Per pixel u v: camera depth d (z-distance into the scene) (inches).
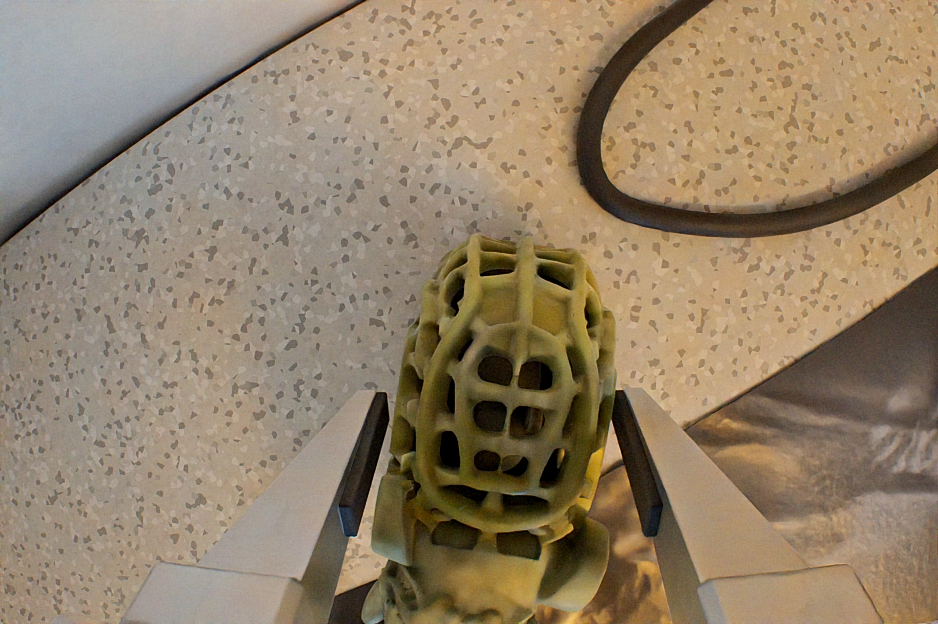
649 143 6.27
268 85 6.53
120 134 6.73
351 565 6.50
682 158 6.25
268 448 6.55
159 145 6.61
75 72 5.18
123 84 5.84
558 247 6.34
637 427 3.73
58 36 4.58
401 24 6.43
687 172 6.25
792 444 6.14
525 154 6.35
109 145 6.82
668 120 6.25
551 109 6.33
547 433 3.43
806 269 6.16
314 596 2.68
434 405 3.56
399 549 3.31
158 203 6.62
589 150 6.04
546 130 6.34
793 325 6.18
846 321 6.13
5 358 6.78
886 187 5.82
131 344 6.65
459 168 6.40
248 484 6.57
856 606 1.99
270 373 6.54
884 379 6.06
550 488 3.48
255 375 6.55
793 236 6.17
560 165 6.33
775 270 6.19
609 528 6.25
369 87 6.45
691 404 6.26
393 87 6.44
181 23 5.45
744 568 2.39
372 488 6.48
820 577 2.17
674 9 5.97
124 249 6.65
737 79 6.20
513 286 3.86
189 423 6.61
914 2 6.01
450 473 3.51
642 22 6.26
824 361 6.11
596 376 3.49
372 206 6.46
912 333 6.03
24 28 4.22
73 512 6.73
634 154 6.28
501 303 3.74
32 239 6.74
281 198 6.52
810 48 6.13
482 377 4.49
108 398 6.68
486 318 3.66
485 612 3.32
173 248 6.61
